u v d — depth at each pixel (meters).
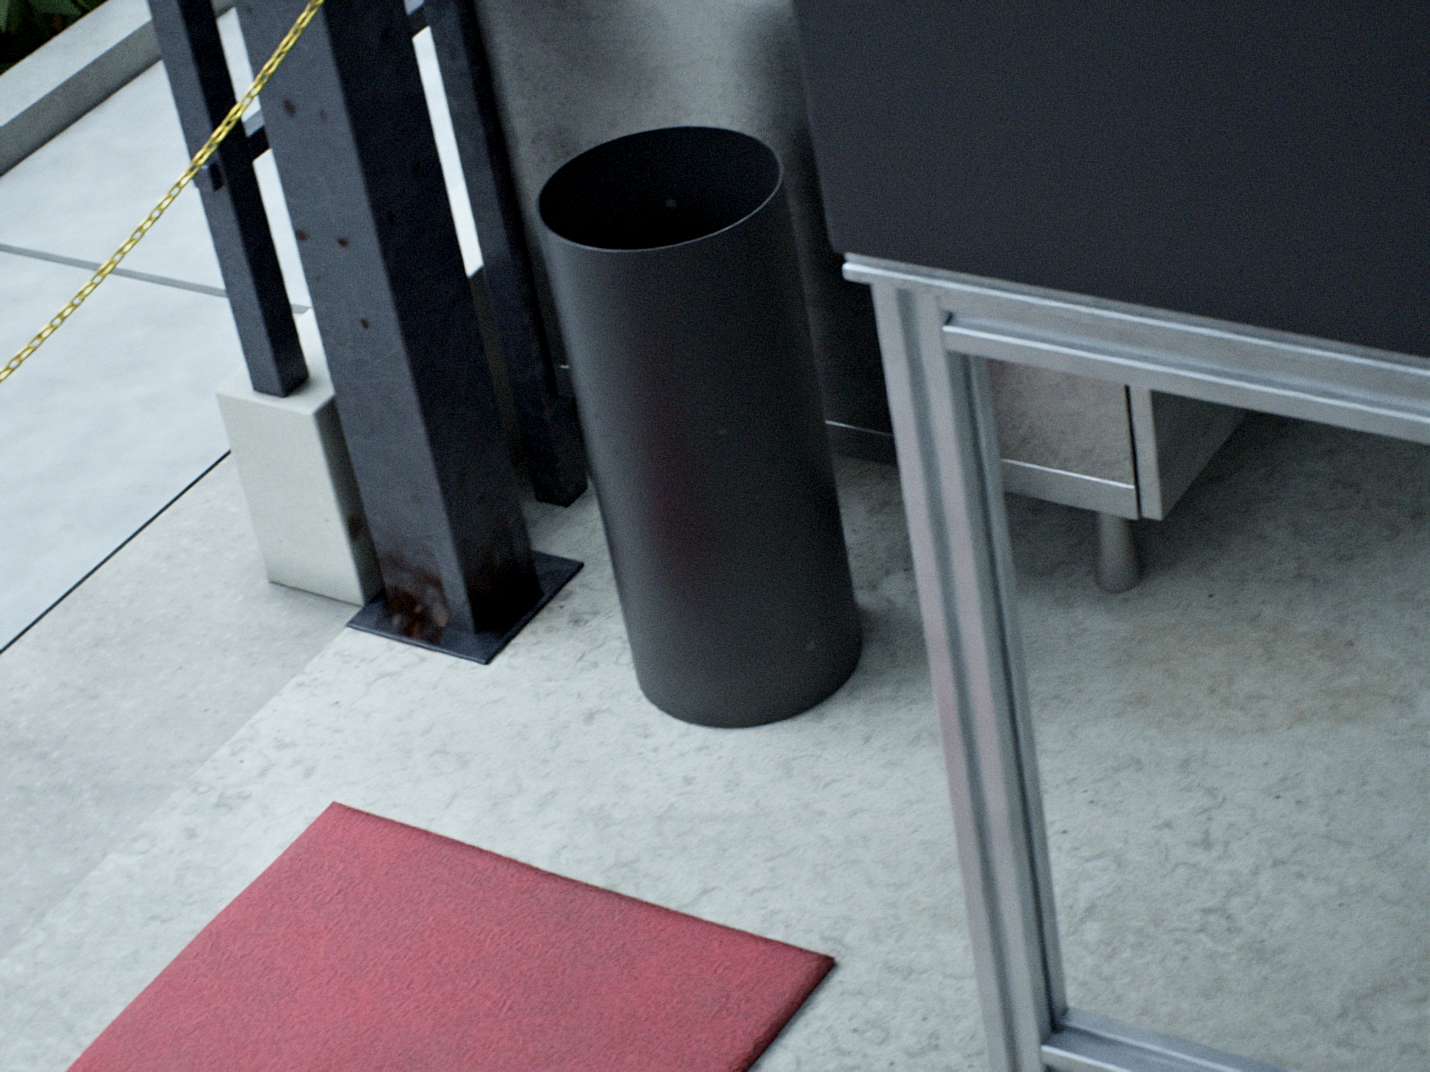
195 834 2.799
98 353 3.516
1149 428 2.688
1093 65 1.627
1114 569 2.860
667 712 2.826
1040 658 2.815
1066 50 1.631
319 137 2.697
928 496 1.890
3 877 2.791
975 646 1.937
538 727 2.848
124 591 3.123
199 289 3.612
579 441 3.212
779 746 2.774
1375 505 2.918
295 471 2.974
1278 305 1.650
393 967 2.607
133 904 2.734
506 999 2.556
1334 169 1.583
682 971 2.551
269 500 3.021
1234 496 2.964
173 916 2.713
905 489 1.894
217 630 3.045
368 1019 2.560
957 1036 2.453
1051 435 2.750
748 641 2.746
